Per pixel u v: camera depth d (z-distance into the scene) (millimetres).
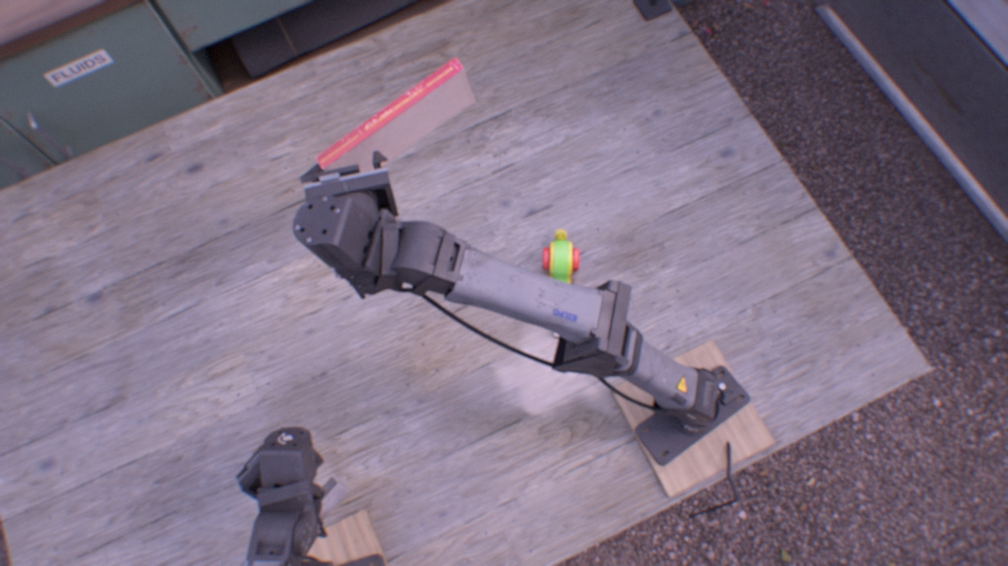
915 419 1941
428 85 929
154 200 1427
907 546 1829
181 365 1305
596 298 855
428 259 800
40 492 1237
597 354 855
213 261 1374
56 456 1258
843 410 1219
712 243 1336
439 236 811
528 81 1480
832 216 2158
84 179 1452
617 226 1358
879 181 2194
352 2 1881
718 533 1868
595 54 1495
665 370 1010
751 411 1212
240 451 1246
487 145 1432
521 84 1478
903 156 2217
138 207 1423
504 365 1276
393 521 1193
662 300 1303
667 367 1015
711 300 1298
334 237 764
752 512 1883
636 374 967
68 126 1657
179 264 1375
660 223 1355
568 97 1462
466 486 1207
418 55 1516
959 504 1860
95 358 1318
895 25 2164
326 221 776
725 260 1323
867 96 2300
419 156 1431
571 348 914
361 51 1527
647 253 1336
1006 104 1928
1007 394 1954
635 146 1415
